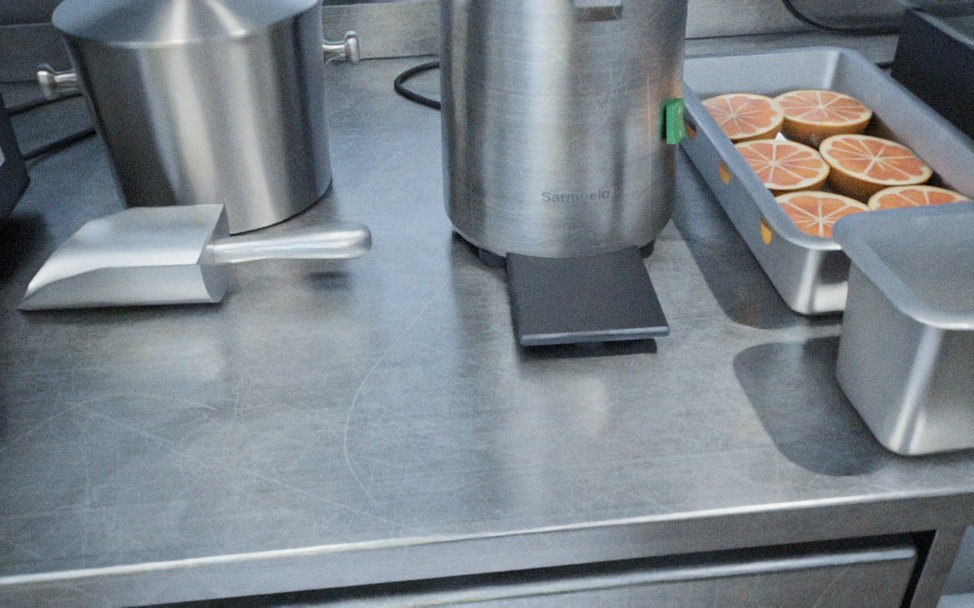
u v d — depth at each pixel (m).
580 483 0.474
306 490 0.476
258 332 0.592
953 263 0.507
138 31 0.605
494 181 0.603
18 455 0.504
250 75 0.630
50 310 0.620
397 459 0.492
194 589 0.450
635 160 0.592
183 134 0.639
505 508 0.461
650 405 0.522
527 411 0.521
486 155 0.597
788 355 0.555
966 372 0.442
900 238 0.494
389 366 0.559
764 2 1.009
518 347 0.570
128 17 0.619
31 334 0.598
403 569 0.456
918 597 0.572
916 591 0.568
